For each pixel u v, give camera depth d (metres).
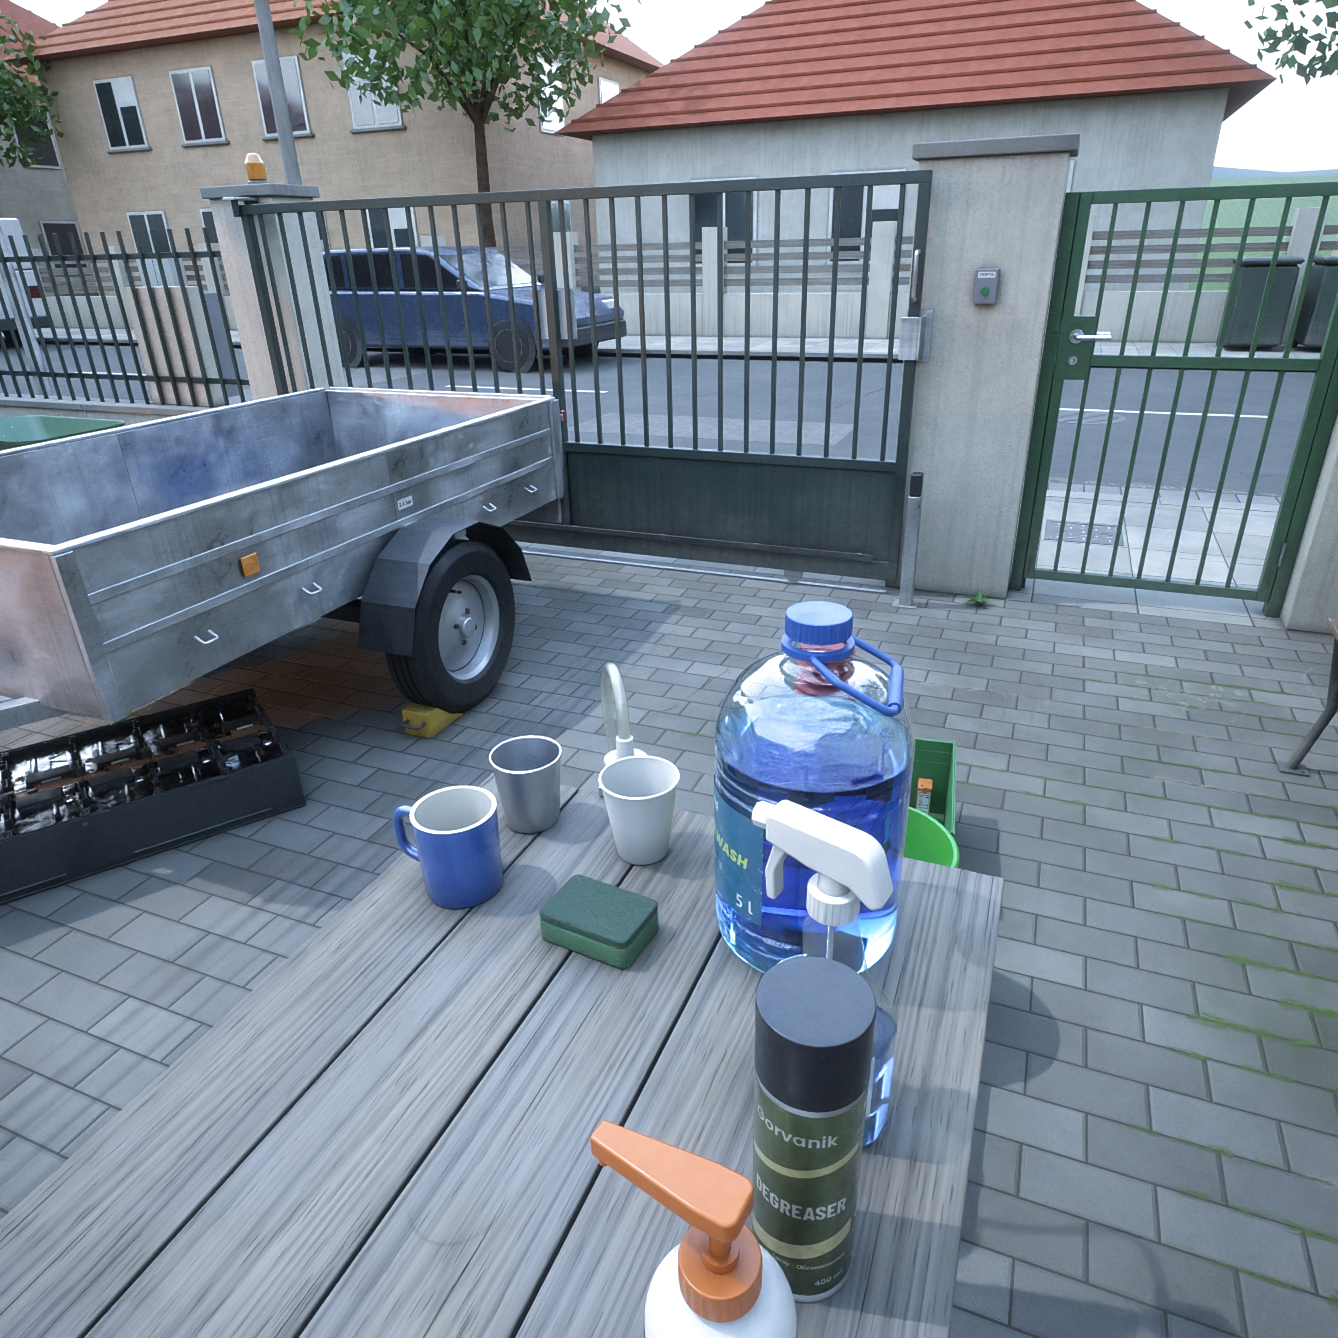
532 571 4.184
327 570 2.486
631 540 4.171
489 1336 0.528
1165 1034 1.682
